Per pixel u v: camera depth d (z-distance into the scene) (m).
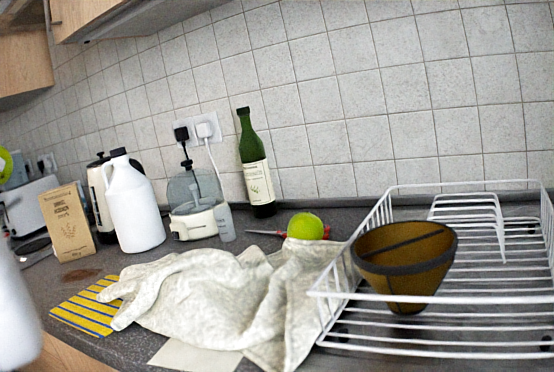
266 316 0.502
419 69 0.745
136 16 0.814
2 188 1.664
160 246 0.928
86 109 1.339
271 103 0.950
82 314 0.636
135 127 1.225
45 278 0.854
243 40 0.930
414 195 0.827
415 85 0.761
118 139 1.289
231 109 1.015
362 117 0.846
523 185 0.699
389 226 0.503
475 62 0.678
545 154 0.653
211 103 1.041
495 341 0.365
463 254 0.577
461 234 0.648
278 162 0.995
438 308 0.466
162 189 1.248
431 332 0.425
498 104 0.680
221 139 1.051
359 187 0.904
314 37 0.839
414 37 0.727
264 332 0.466
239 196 1.094
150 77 1.125
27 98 1.485
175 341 0.521
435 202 0.619
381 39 0.765
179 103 1.098
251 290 0.621
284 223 0.907
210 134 1.050
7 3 0.933
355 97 0.839
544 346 0.317
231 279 0.583
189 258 0.610
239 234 0.900
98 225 1.041
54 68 1.384
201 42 0.994
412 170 0.825
